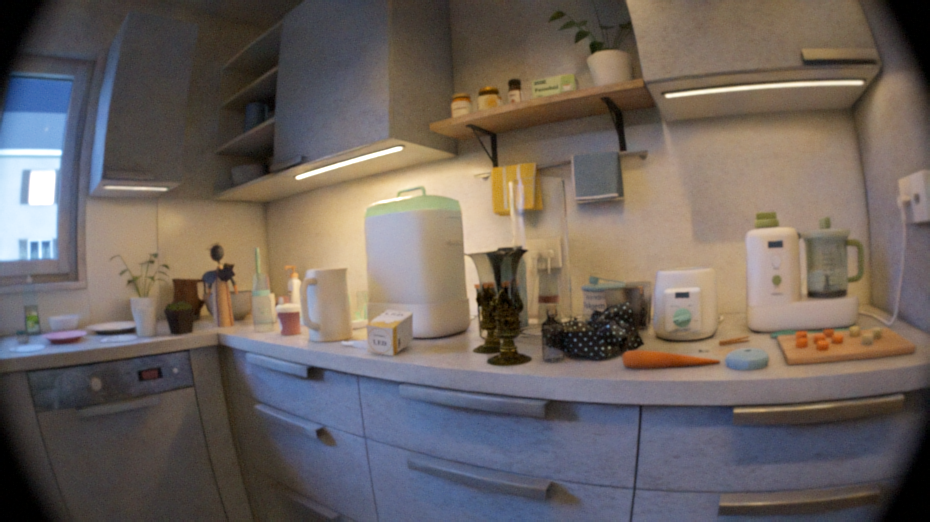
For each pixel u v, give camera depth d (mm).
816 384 459
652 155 1173
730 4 720
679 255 1143
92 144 1345
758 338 735
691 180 1115
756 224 817
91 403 888
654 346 812
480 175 1432
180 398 1162
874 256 776
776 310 743
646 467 618
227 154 1953
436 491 848
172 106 1397
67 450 777
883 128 614
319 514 1036
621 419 644
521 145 1396
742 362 563
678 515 581
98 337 1101
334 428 1017
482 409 744
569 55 1295
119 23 1364
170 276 1694
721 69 755
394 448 905
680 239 1140
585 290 1030
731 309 1061
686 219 1128
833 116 854
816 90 755
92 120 1331
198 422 1204
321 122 1401
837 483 429
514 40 1396
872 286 795
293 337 1196
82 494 777
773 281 745
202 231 1850
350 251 1824
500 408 725
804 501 438
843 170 853
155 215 1636
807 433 473
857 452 415
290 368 1044
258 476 1268
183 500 1087
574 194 1254
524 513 738
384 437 919
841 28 575
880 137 643
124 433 965
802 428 479
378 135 1259
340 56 1353
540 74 1353
